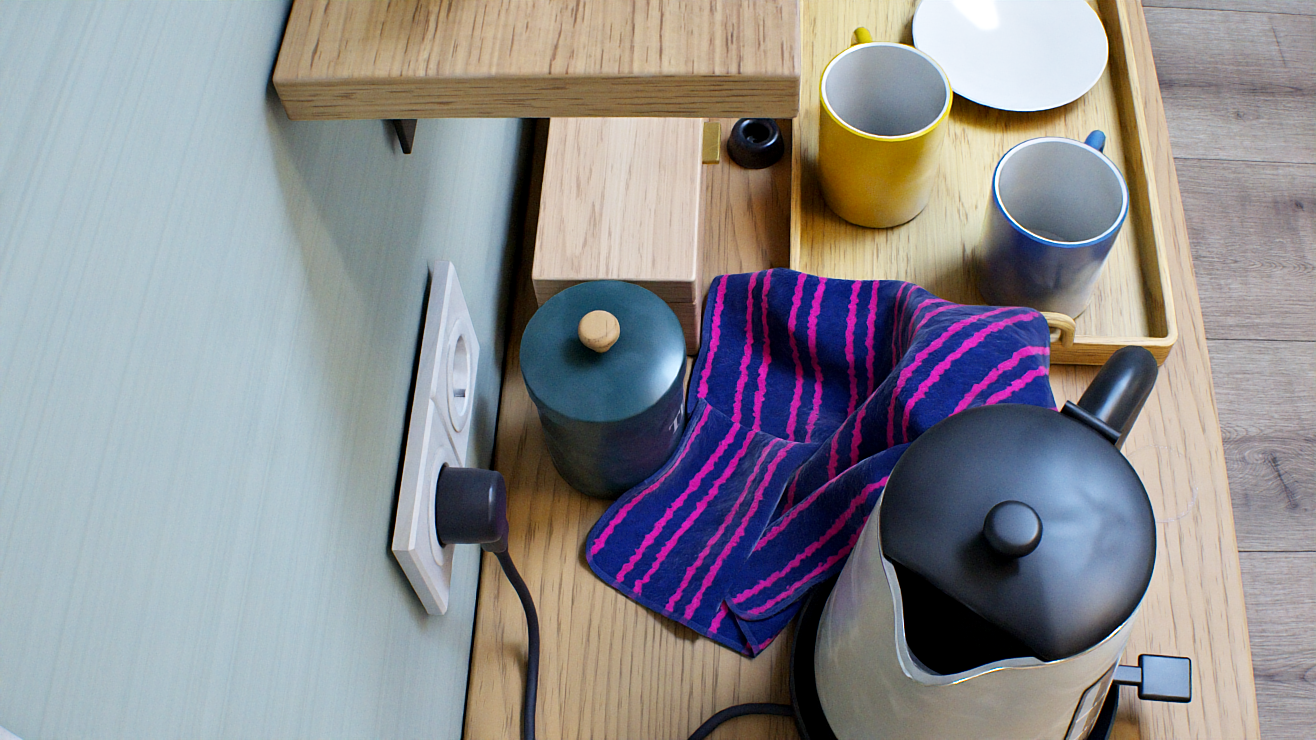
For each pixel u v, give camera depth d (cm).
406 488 62.0
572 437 76.7
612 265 81.2
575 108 44.5
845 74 87.8
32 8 29.2
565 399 74.2
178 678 38.2
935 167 87.8
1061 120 94.8
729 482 82.9
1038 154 83.0
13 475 29.1
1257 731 73.7
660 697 77.1
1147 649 76.6
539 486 83.9
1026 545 54.5
